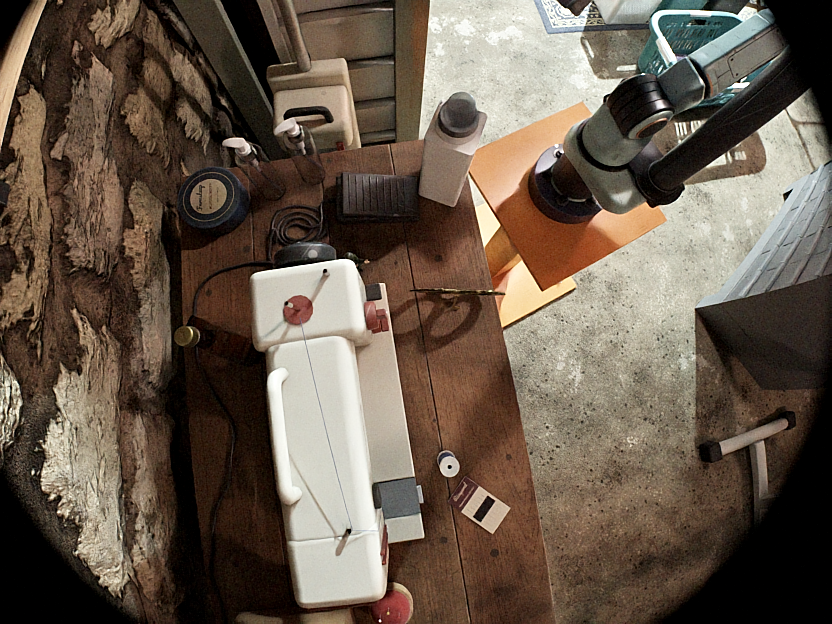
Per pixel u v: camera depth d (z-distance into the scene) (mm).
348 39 1084
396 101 1268
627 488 1262
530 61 1705
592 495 1260
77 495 410
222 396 644
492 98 1654
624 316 1415
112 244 576
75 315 495
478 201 1534
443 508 598
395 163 750
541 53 1717
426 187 689
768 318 1125
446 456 588
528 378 1364
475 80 1678
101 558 424
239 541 585
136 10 710
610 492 1261
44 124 452
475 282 690
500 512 594
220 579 568
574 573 1194
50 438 399
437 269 697
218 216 674
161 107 808
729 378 1349
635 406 1333
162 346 676
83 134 538
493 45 1728
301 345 409
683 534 1211
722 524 1210
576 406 1338
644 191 620
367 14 977
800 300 974
